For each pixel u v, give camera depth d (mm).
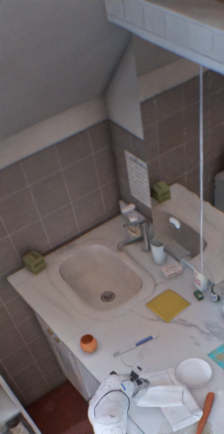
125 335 1698
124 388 1271
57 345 2226
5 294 1987
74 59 1304
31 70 1227
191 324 1701
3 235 1792
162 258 1870
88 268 2044
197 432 1438
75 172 1811
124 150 1781
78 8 1078
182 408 1501
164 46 1021
